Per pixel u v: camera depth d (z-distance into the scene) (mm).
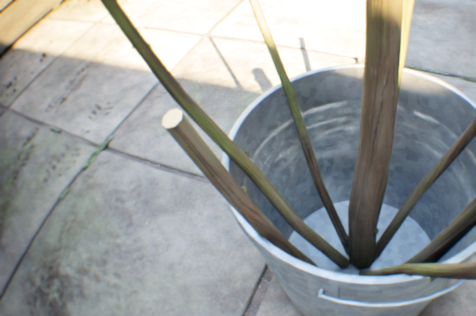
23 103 923
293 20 1174
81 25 1221
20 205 674
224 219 682
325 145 622
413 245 634
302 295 439
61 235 635
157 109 894
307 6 1239
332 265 610
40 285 550
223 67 1009
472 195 515
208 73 991
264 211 551
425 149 592
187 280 595
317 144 610
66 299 542
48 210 673
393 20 329
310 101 565
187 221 677
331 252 564
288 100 526
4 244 597
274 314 561
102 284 575
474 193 511
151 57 344
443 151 568
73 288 560
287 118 554
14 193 695
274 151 558
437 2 1267
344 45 1074
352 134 619
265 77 975
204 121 395
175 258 623
